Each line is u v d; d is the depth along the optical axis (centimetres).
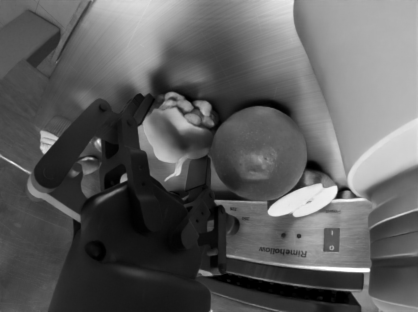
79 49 11.8
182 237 9.6
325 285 17.8
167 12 8.7
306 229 20.5
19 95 26.9
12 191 24.8
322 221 19.9
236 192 12.4
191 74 12.4
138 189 8.8
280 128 10.3
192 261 10.6
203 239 14.5
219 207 15.9
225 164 11.5
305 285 19.1
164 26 9.5
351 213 18.3
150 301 5.1
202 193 14.9
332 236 17.8
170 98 13.7
